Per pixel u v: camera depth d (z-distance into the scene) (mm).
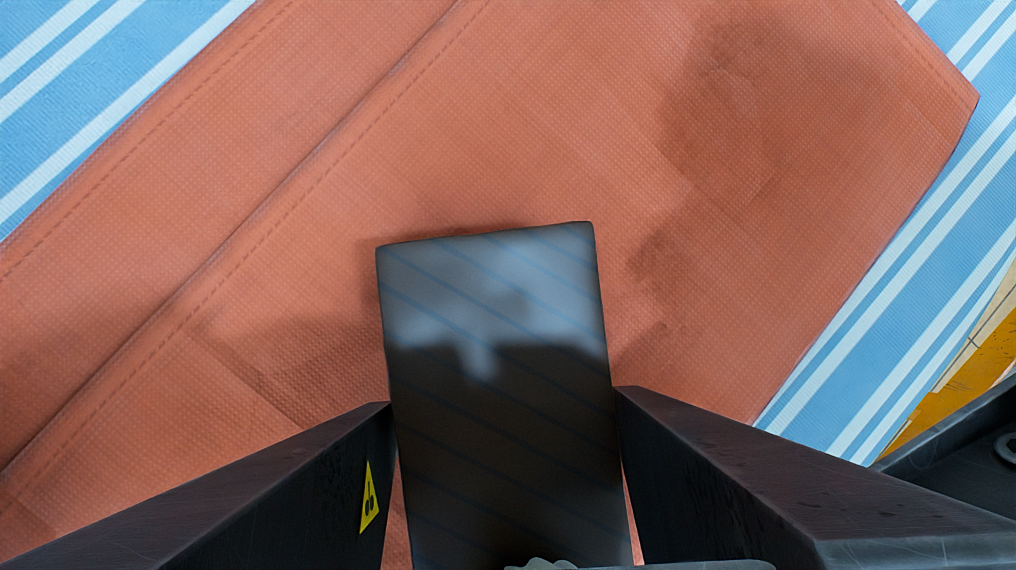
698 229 178
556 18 175
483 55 172
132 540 56
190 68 162
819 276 183
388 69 169
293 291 161
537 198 172
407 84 168
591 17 177
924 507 51
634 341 174
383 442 127
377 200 166
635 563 172
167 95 161
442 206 168
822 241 184
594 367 127
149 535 57
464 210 169
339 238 164
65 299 155
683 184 178
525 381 125
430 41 170
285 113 165
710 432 84
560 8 176
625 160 176
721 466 67
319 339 162
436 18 172
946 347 192
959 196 195
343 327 163
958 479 89
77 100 160
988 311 1190
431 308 122
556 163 173
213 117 162
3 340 152
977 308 195
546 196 173
